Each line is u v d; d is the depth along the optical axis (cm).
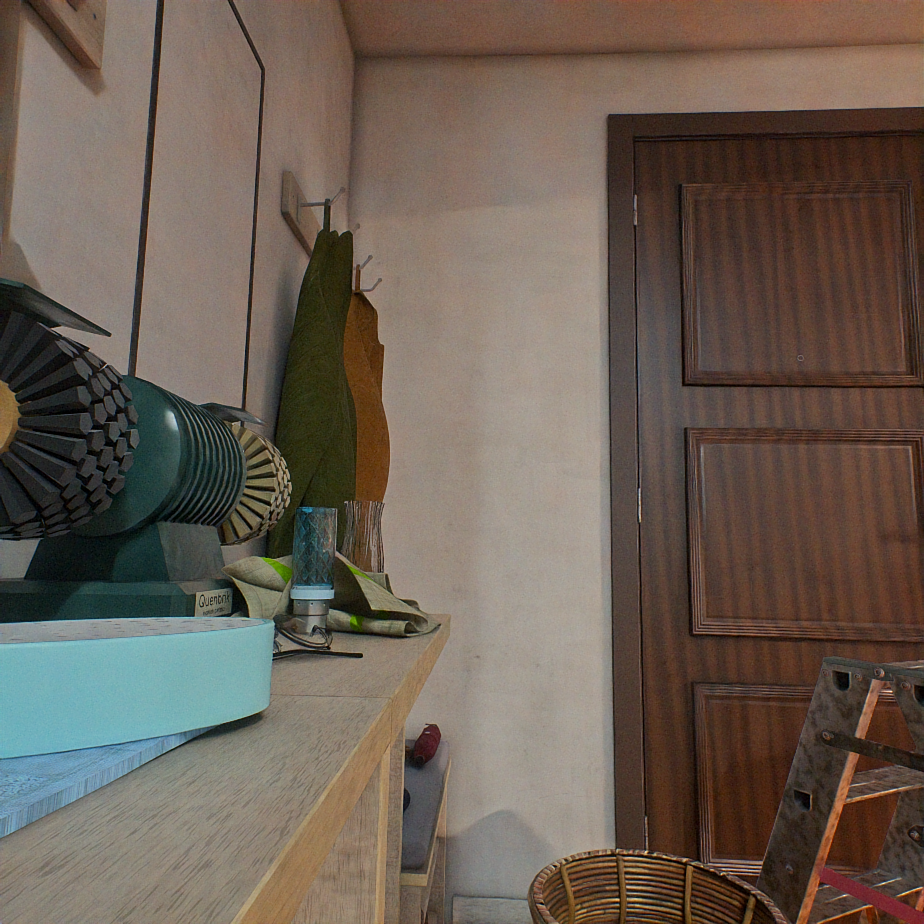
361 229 202.4
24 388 35.6
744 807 175.6
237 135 116.4
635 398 191.7
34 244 66.1
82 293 73.6
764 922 94.8
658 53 205.9
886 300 192.1
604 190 200.7
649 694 180.7
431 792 139.5
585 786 178.1
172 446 46.0
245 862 13.9
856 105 200.8
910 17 193.0
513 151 203.7
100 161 76.8
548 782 178.7
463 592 186.4
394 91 208.1
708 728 178.6
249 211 122.2
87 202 74.4
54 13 66.3
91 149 75.1
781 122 199.6
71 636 20.9
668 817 176.4
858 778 133.0
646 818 175.3
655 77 204.9
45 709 19.4
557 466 190.0
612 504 186.5
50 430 35.2
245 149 120.1
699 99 203.3
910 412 187.9
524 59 207.6
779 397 190.1
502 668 183.1
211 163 106.0
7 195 62.5
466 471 191.0
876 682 115.7
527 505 188.9
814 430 186.7
